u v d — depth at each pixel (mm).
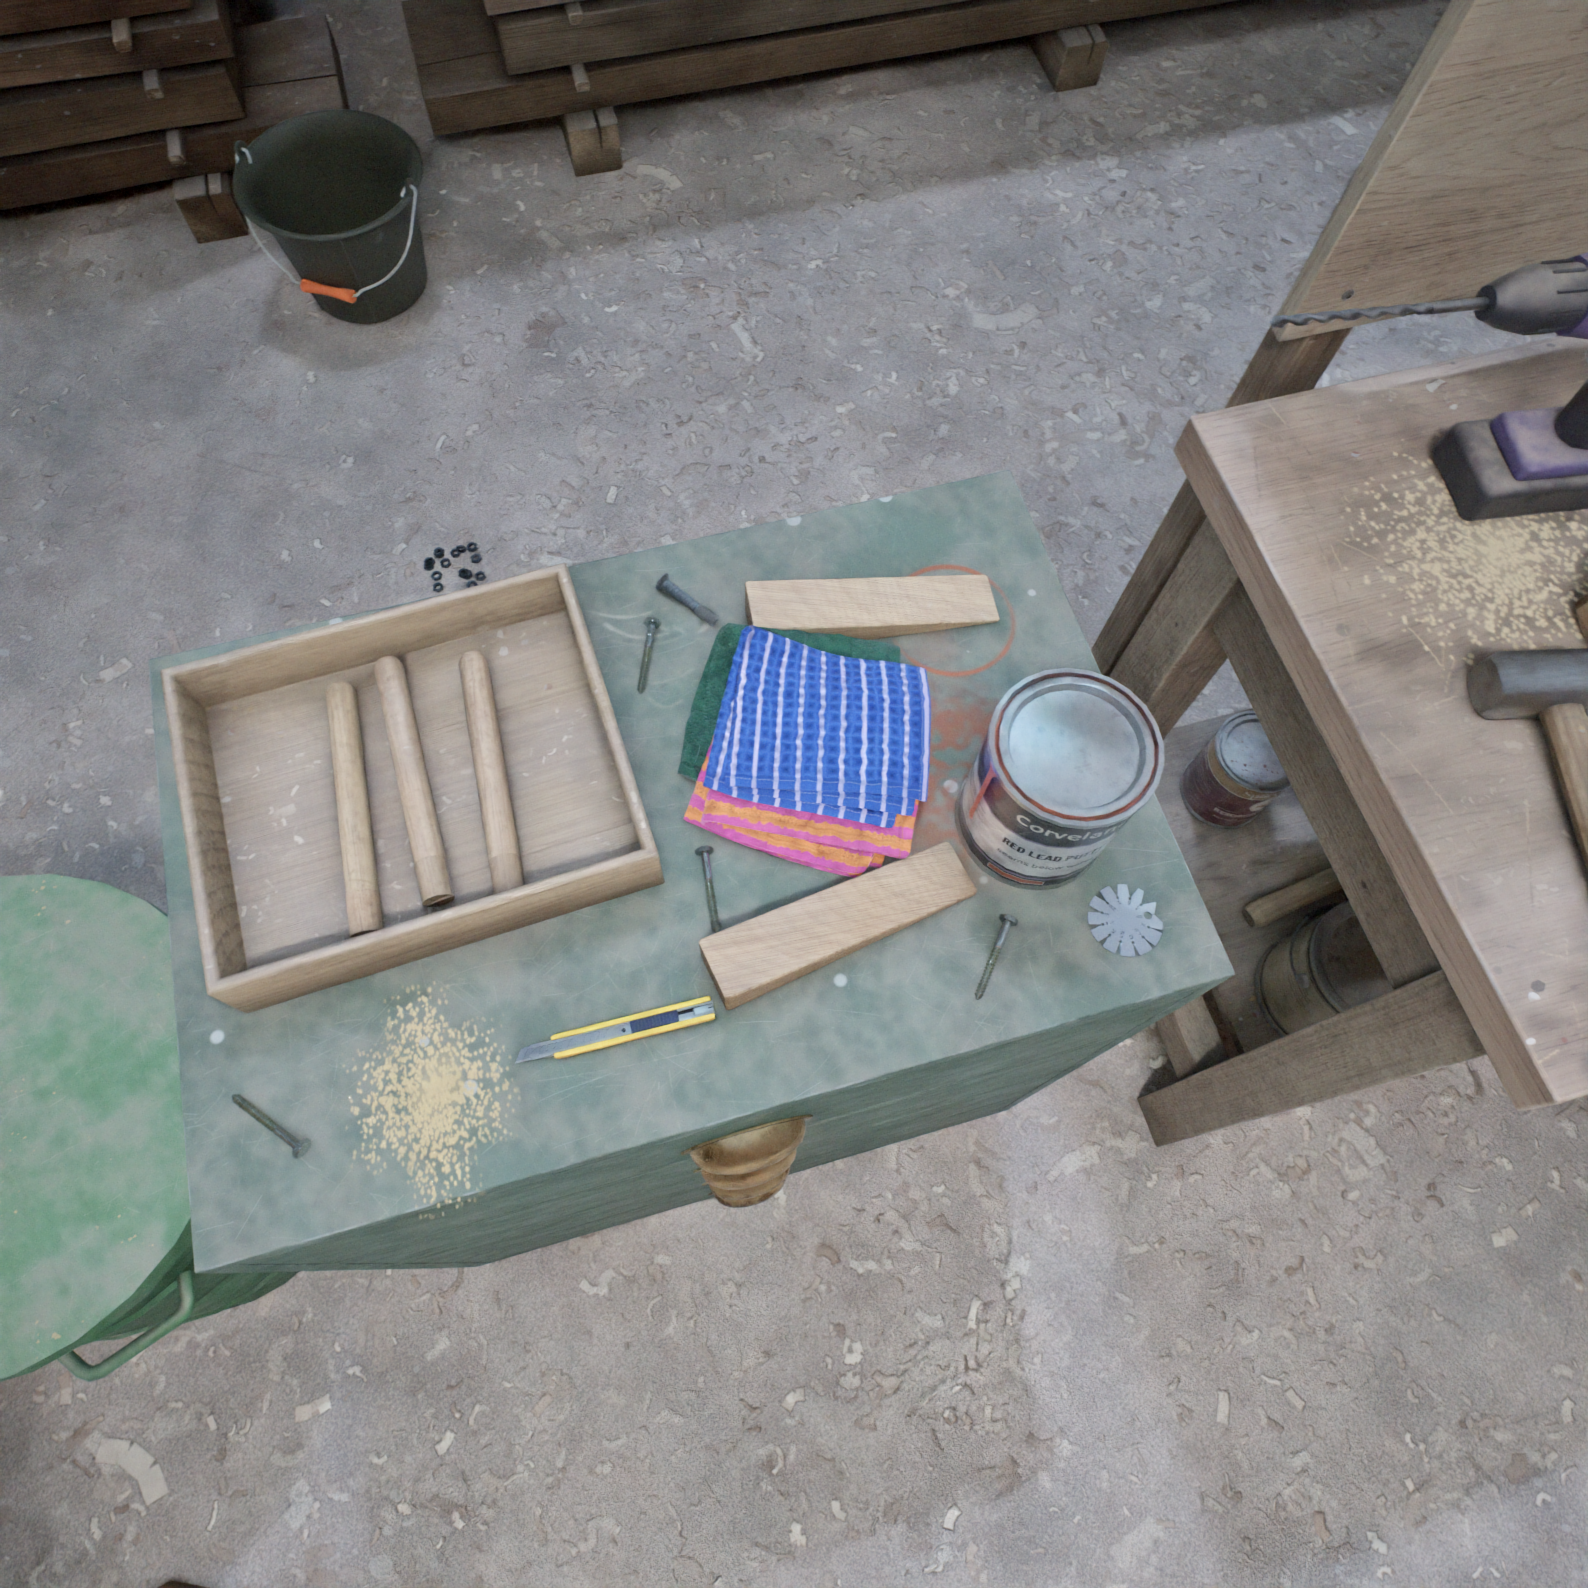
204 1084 743
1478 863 801
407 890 789
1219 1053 1393
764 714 810
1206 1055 1391
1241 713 1412
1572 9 677
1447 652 869
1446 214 813
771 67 2218
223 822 805
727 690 811
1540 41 693
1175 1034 1421
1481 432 904
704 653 878
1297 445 945
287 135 1976
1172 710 1290
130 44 1826
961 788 831
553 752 832
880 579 885
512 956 781
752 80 2231
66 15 1810
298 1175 722
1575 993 766
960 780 840
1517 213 833
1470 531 914
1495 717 836
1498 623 880
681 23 2087
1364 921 978
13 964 1066
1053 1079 1220
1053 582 911
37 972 1063
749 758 796
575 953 783
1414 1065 940
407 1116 738
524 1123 737
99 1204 989
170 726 779
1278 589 894
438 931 741
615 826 811
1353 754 854
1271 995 1366
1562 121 760
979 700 867
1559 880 798
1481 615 883
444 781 822
